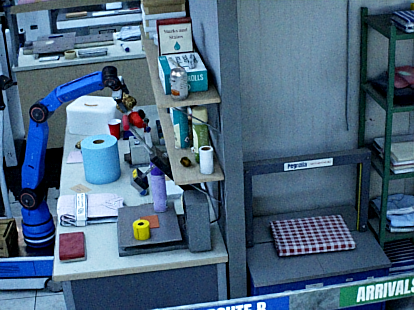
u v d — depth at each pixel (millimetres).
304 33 3136
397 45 3222
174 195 3456
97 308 3014
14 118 6098
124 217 3178
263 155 3354
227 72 2648
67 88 3839
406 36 2823
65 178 3742
